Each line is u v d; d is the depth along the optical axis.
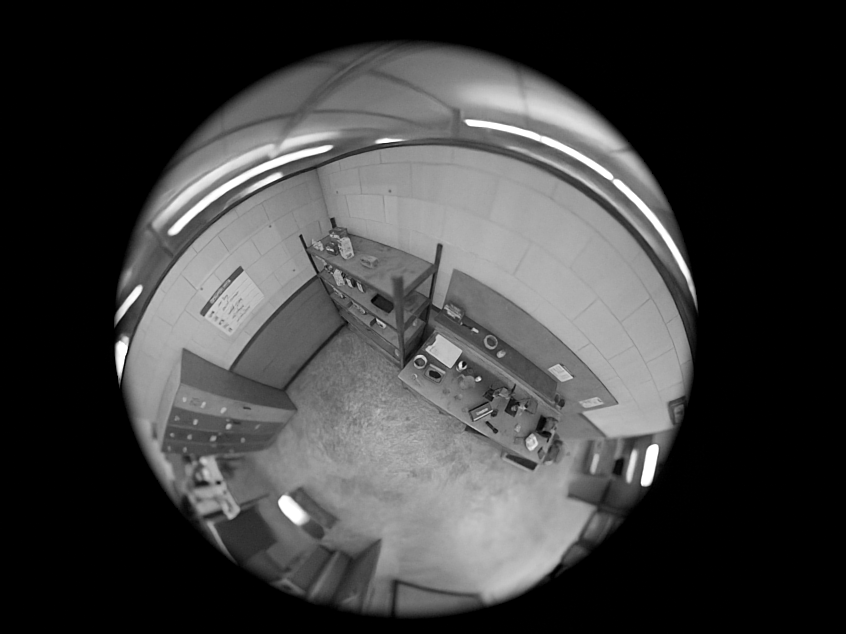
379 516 1.005
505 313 0.801
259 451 1.264
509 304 0.739
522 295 0.665
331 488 1.200
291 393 1.910
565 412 0.832
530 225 0.397
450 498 1.164
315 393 1.951
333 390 1.995
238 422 0.803
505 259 0.604
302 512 0.694
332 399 1.926
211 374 0.610
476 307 0.939
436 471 1.422
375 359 2.252
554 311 0.561
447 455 1.539
